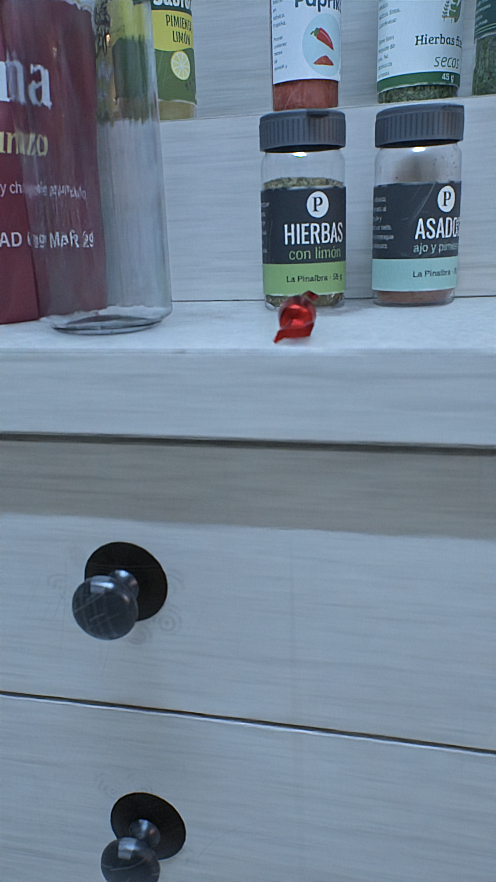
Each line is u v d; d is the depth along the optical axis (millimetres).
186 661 355
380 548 315
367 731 343
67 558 353
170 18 444
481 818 343
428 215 378
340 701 342
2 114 361
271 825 372
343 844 365
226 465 319
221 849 384
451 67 462
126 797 387
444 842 351
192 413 300
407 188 376
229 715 358
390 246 389
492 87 413
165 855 391
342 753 350
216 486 324
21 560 359
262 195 390
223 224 457
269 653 343
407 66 460
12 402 317
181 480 327
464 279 435
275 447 312
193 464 323
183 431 303
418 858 358
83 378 306
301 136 366
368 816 357
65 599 360
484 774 336
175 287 476
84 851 407
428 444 282
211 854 387
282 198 378
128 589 322
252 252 458
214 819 380
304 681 343
